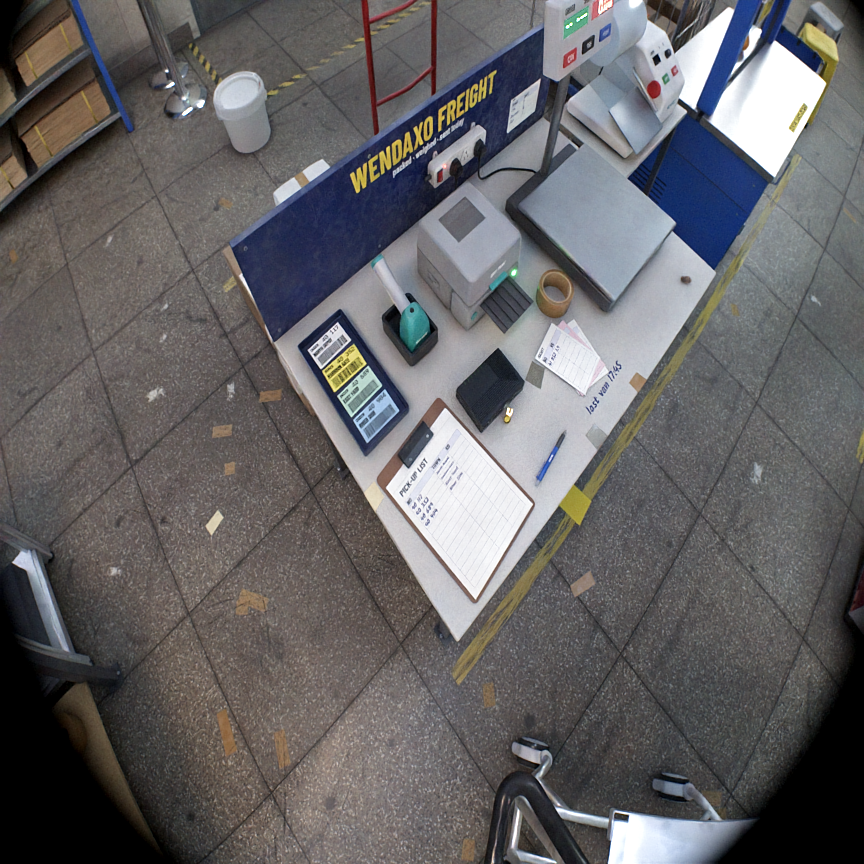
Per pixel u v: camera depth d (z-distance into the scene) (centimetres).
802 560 166.5
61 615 150.1
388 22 325.6
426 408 106.9
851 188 268.9
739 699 145.3
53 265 223.2
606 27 105.2
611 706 146.2
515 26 327.8
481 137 127.7
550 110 284.4
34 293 215.0
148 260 225.3
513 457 102.2
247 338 206.5
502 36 321.0
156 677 144.9
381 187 112.4
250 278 96.2
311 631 155.2
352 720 143.5
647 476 182.6
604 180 130.8
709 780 134.0
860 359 209.5
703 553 168.9
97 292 215.9
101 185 249.7
